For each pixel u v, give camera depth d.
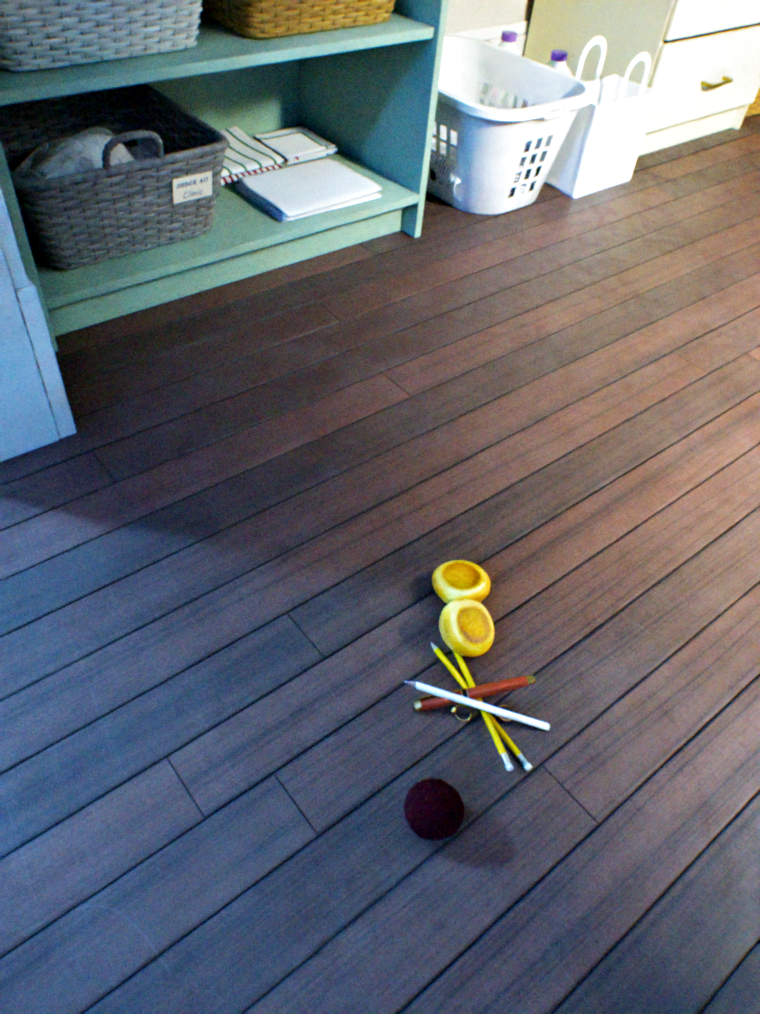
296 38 1.269
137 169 1.212
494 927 0.710
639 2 1.826
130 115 1.500
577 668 0.917
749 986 0.691
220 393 1.237
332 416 1.217
